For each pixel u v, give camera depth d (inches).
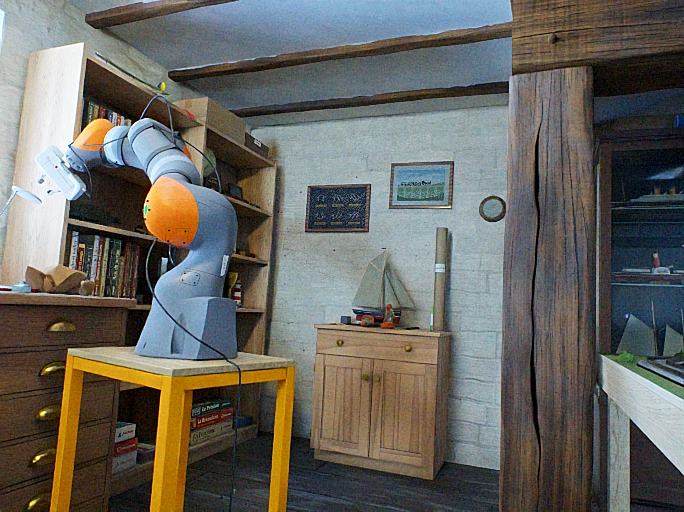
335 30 93.65
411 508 88.04
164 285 49.94
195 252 52.97
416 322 123.67
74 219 77.01
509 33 88.39
